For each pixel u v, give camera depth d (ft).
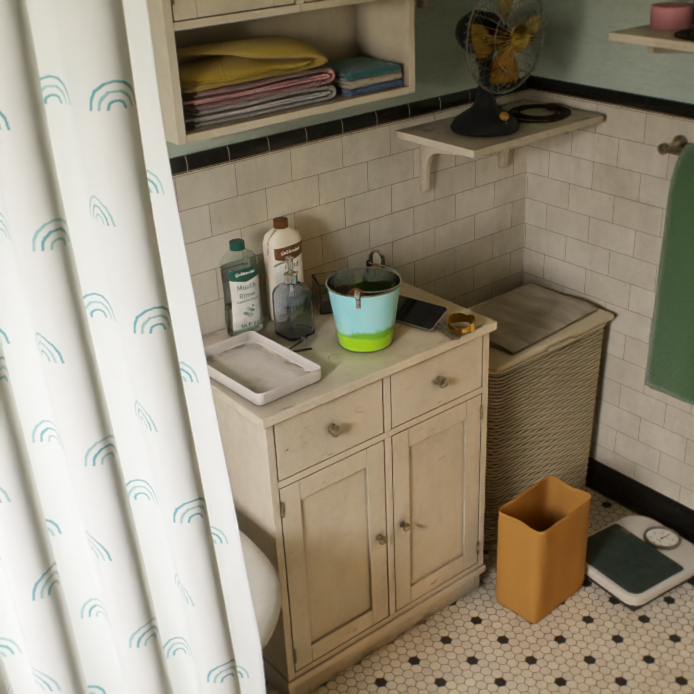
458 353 7.397
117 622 4.374
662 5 7.054
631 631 8.105
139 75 4.141
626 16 7.951
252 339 7.316
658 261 8.466
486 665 7.839
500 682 7.670
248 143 7.230
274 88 6.608
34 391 4.187
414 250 8.748
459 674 7.765
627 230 8.626
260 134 7.313
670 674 7.660
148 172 4.321
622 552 8.744
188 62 6.515
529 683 7.647
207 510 4.572
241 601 5.218
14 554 3.946
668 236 7.786
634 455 9.391
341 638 7.654
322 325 7.557
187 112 6.378
